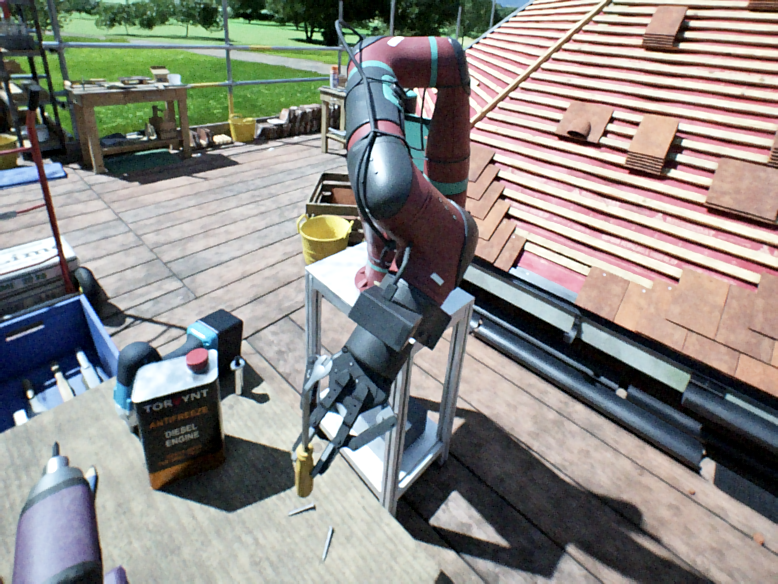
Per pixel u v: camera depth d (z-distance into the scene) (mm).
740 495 1443
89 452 668
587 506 1372
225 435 714
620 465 1515
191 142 4381
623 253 1884
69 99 3685
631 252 1873
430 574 557
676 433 1618
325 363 490
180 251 2577
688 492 1444
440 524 1286
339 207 2740
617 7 2820
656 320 1655
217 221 2976
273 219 3076
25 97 3640
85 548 363
